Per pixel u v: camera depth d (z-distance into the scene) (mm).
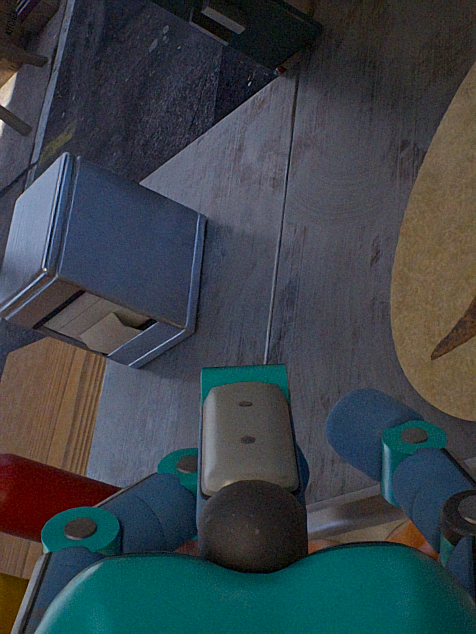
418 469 214
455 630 134
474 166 663
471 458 583
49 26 5294
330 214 826
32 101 5087
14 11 5530
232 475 152
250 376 184
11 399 1656
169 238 962
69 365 1512
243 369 186
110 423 1022
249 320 873
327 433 239
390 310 684
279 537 143
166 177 1111
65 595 142
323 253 816
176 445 902
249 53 971
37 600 183
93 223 917
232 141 1011
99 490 891
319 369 768
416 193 703
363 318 745
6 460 857
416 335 654
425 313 654
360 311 751
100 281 900
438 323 642
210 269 960
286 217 880
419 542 572
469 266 635
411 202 705
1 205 4924
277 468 154
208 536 145
